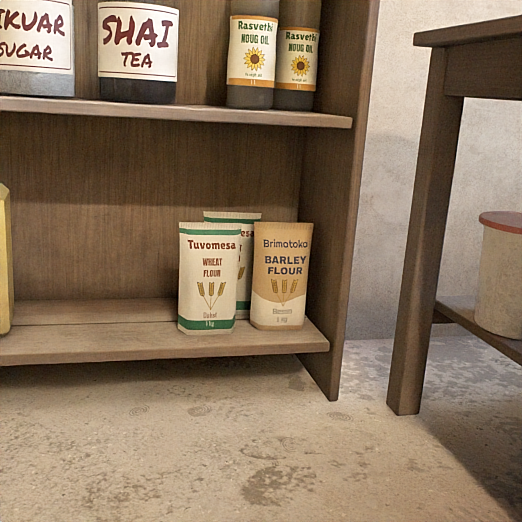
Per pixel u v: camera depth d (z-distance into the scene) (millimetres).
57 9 925
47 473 888
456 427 1090
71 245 1230
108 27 955
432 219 1023
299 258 1136
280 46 1143
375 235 1398
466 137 1388
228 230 1099
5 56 920
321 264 1184
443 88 966
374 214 1384
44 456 928
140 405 1095
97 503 832
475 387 1251
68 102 907
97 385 1158
